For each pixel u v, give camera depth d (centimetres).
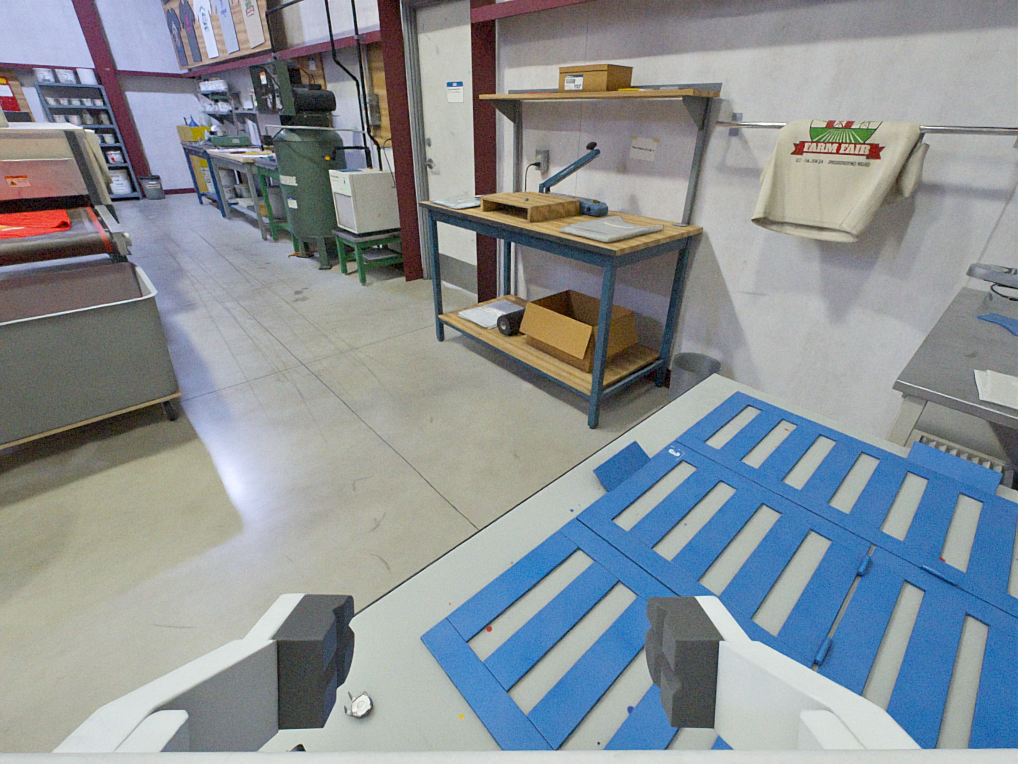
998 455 129.4
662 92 190.4
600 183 258.8
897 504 61.5
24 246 206.9
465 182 353.9
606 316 196.9
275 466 198.1
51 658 127.3
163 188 821.4
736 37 189.1
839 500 62.0
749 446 71.3
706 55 199.3
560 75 225.4
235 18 518.9
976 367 105.9
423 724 38.2
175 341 303.2
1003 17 137.5
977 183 152.0
